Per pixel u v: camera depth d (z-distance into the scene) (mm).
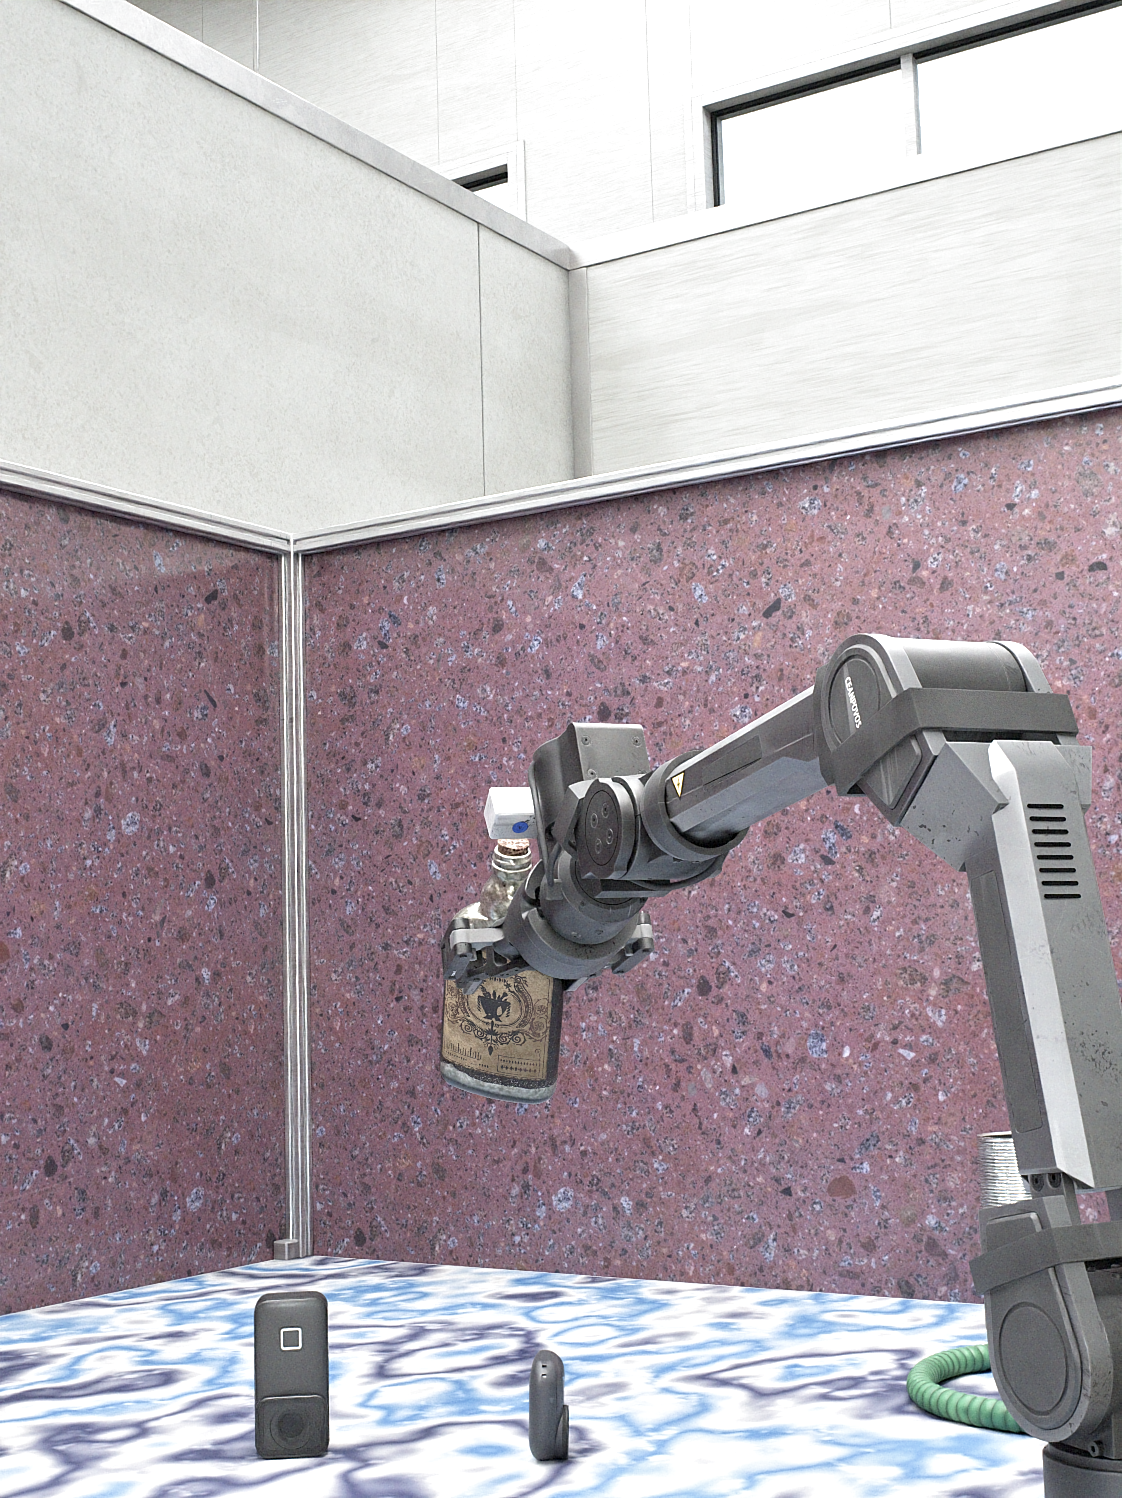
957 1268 1587
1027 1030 785
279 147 2612
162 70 2431
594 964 1227
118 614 1835
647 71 8518
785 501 1731
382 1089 1925
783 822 1707
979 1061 1591
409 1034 1912
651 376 3121
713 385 3059
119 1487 1078
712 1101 1723
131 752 1833
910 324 2886
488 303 3010
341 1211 1940
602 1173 1779
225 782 1936
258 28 9796
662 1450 1127
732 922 1726
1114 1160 768
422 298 2862
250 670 1981
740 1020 1714
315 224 2664
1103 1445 736
